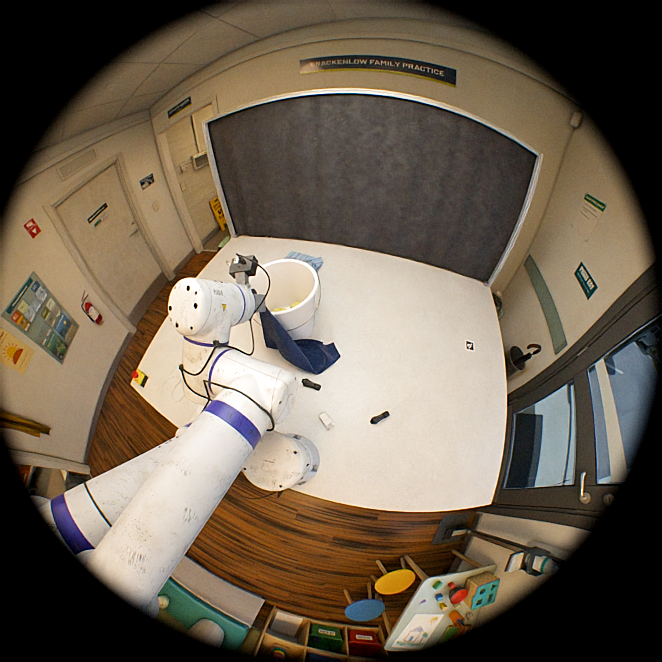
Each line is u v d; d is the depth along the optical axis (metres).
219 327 0.354
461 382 0.755
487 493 0.434
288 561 0.721
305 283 0.874
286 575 0.614
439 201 0.836
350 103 0.540
